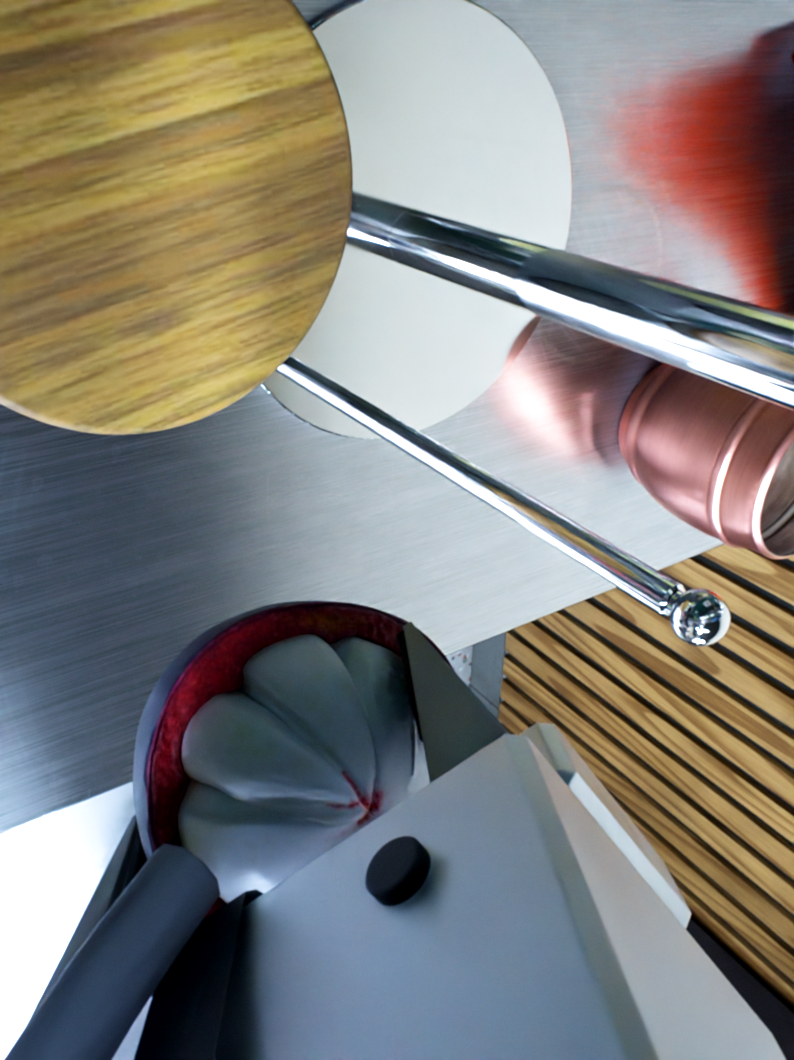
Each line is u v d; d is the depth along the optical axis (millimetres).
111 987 82
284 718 144
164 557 366
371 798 145
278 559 398
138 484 346
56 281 203
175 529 363
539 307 297
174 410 232
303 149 221
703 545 582
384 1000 71
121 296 212
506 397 432
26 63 182
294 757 140
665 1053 58
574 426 467
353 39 314
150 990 85
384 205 348
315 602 156
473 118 353
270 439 370
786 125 458
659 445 448
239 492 373
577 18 365
